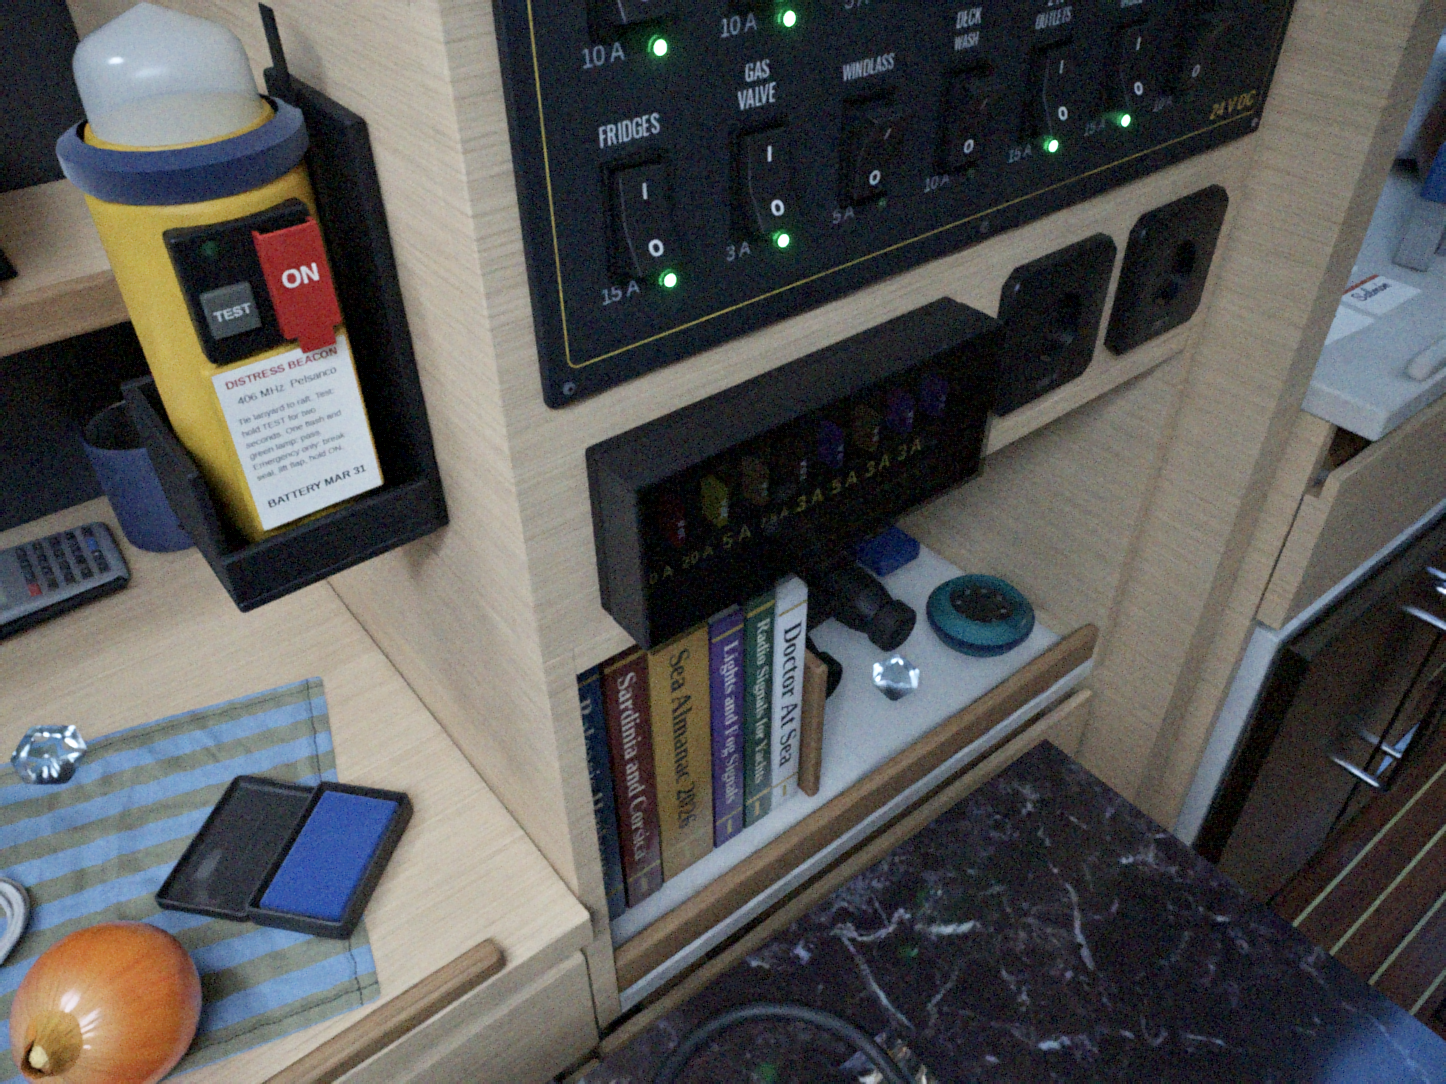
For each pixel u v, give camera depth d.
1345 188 0.616
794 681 0.710
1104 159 0.541
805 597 0.669
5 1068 0.518
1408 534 0.943
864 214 0.452
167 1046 0.484
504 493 0.426
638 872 0.703
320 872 0.583
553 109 0.341
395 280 0.420
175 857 0.608
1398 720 1.245
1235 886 0.553
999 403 0.587
